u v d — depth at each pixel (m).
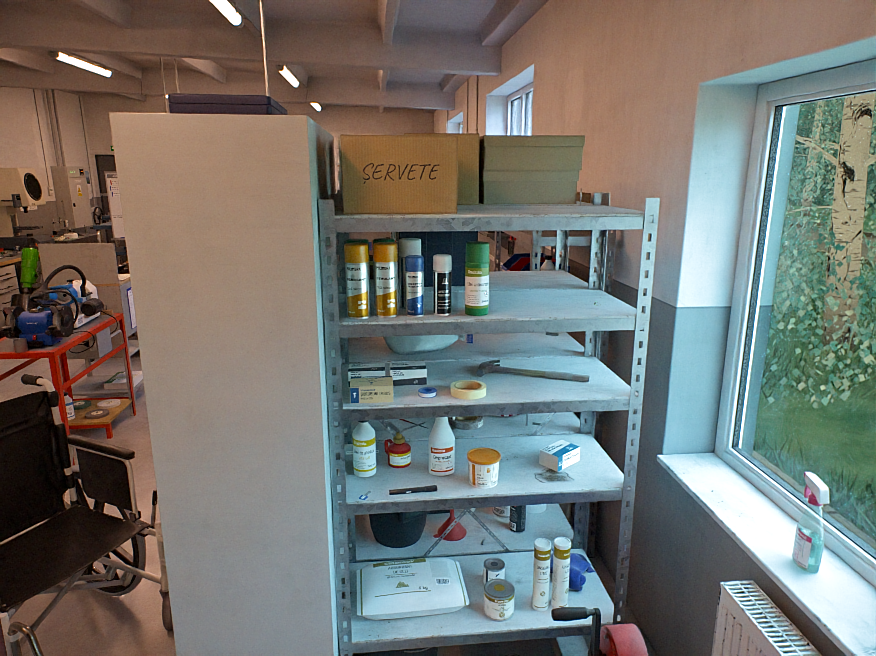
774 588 1.683
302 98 7.814
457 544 2.383
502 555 2.316
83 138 10.265
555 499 1.849
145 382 1.502
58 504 2.555
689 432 2.316
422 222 1.606
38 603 2.722
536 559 1.989
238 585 1.663
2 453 2.356
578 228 1.654
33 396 2.449
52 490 2.531
